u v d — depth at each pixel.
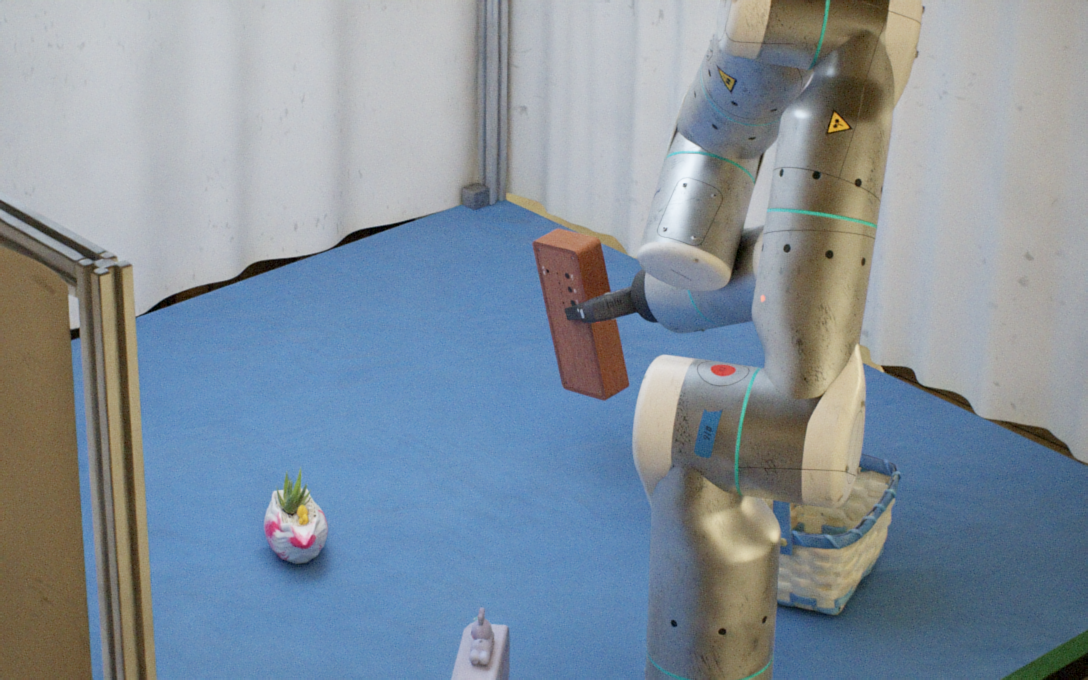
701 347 3.733
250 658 3.064
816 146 2.679
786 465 2.662
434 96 4.030
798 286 2.673
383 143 4.013
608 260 3.967
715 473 2.691
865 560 3.155
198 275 3.874
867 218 2.690
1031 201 3.428
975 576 3.230
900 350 3.684
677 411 2.685
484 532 3.307
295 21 3.831
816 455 2.652
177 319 3.788
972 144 3.479
